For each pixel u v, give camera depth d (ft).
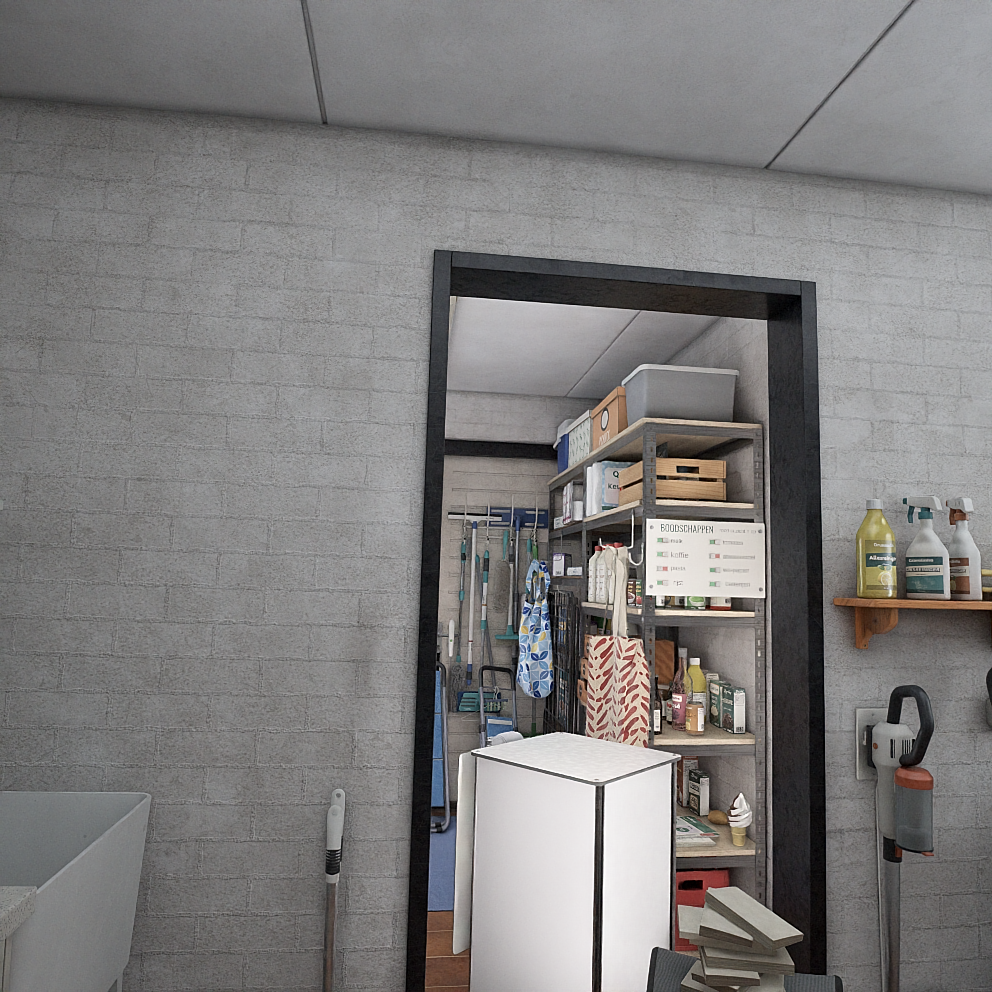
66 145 5.889
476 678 14.714
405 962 5.545
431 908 9.919
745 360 9.559
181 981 5.337
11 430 5.604
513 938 6.425
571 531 12.540
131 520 5.644
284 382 5.903
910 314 6.672
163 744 5.500
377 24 5.023
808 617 6.197
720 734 8.763
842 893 6.019
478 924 6.708
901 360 6.610
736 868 9.166
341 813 5.270
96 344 5.752
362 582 5.809
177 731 5.522
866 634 6.128
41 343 5.701
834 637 6.248
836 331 6.559
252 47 5.270
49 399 5.664
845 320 6.582
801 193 6.666
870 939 6.007
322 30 5.090
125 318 5.801
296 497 5.818
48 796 5.129
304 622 5.723
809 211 6.656
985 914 6.153
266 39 5.187
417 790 5.655
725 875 8.426
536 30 5.041
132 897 4.929
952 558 6.190
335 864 5.196
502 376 13.727
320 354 5.963
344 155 6.168
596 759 6.738
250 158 6.066
